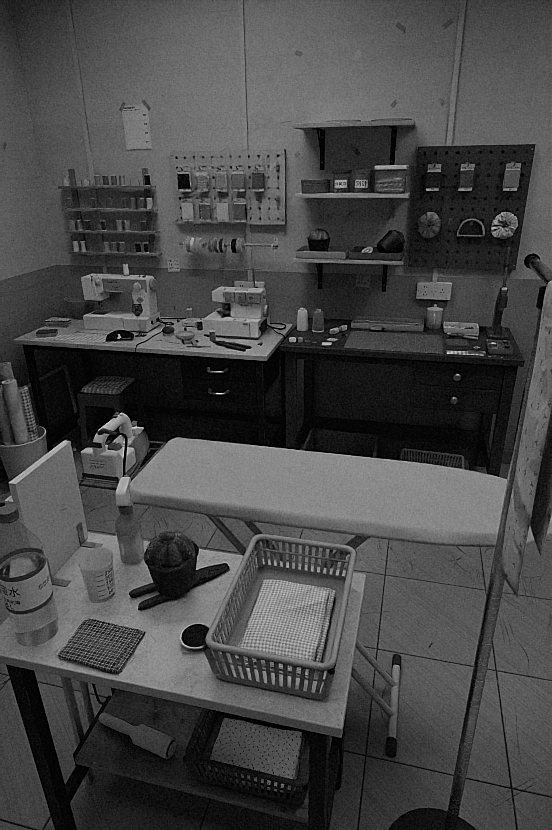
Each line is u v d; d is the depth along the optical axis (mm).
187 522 2711
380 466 1587
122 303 3375
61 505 1307
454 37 2453
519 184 2591
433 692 1826
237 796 1303
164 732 1452
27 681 1169
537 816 1477
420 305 2953
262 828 1459
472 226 2710
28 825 1473
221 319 2899
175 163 2932
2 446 2832
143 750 1408
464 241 2746
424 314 2967
